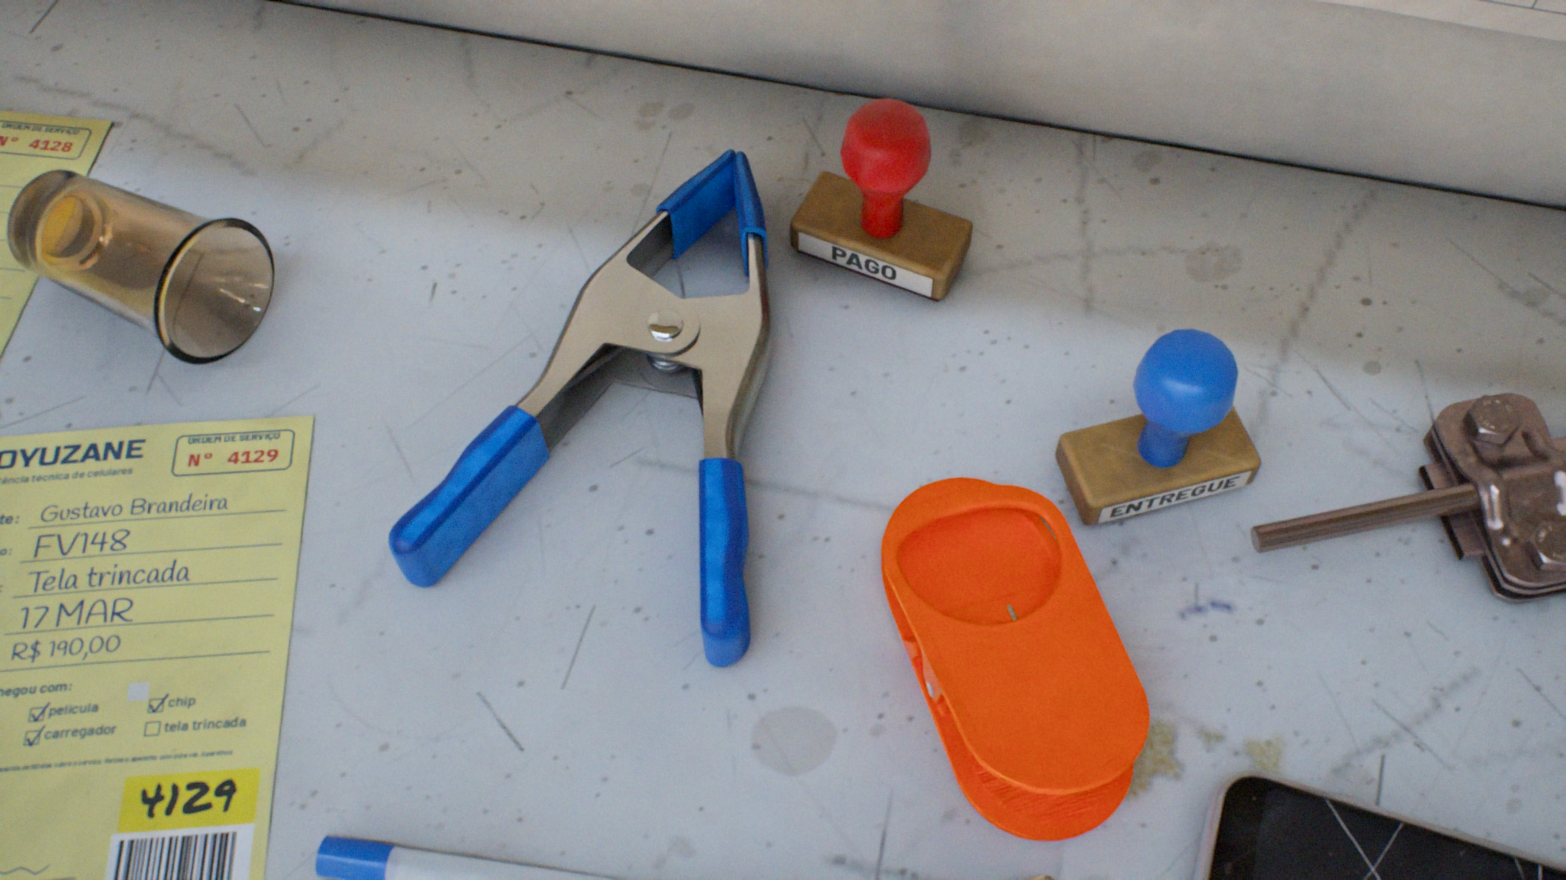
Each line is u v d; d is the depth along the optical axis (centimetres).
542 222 49.8
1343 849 37.9
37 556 43.1
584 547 43.5
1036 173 51.0
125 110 52.3
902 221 47.6
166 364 46.7
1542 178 49.7
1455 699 41.2
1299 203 50.4
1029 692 38.4
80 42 54.0
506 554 43.3
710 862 38.7
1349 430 45.7
